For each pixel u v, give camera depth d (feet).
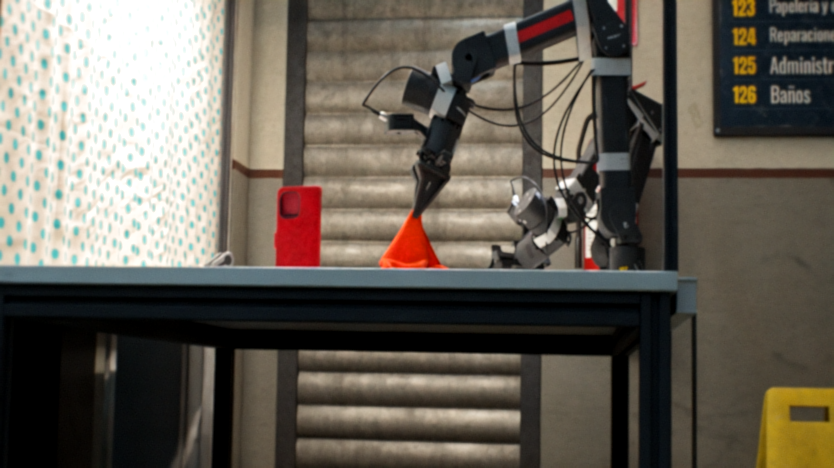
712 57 11.057
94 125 7.658
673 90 5.658
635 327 5.713
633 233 6.808
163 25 8.905
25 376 7.501
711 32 11.113
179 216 9.316
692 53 11.119
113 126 7.948
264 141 11.602
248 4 11.528
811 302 10.759
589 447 10.906
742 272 10.867
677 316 5.955
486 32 11.462
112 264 7.961
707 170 10.998
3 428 6.017
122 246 8.172
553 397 10.993
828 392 10.008
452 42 11.512
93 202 7.635
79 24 7.420
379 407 11.302
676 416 10.826
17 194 6.570
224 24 10.455
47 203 6.924
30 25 6.725
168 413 10.617
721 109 10.979
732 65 11.004
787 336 10.759
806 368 10.710
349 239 11.485
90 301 5.968
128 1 8.268
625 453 9.542
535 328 8.930
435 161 6.843
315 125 11.606
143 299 5.937
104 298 5.961
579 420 10.941
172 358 10.661
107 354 8.280
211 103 10.194
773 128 10.900
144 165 8.520
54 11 6.985
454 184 11.374
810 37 10.930
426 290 5.741
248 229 11.540
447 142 6.901
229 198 10.956
